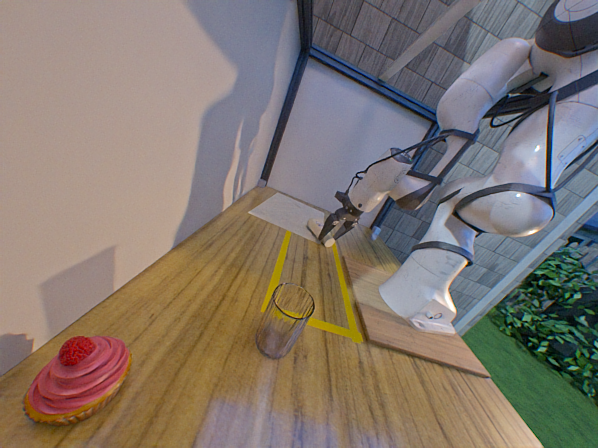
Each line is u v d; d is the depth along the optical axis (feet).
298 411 0.803
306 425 0.773
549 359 7.762
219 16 0.908
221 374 0.808
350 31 3.022
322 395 0.892
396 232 4.390
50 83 0.450
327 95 3.076
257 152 2.578
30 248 0.533
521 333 9.312
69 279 0.678
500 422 1.150
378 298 1.725
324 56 2.799
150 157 0.825
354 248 2.657
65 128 0.508
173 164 0.990
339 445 0.760
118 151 0.675
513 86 1.406
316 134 3.303
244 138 1.877
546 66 1.220
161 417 0.640
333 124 3.241
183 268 1.205
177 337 0.862
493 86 1.380
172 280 1.101
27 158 0.460
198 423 0.661
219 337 0.933
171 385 0.717
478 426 1.070
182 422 0.649
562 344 7.328
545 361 8.199
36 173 0.486
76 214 0.618
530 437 1.142
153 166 0.861
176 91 0.827
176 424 0.640
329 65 2.882
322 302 1.443
